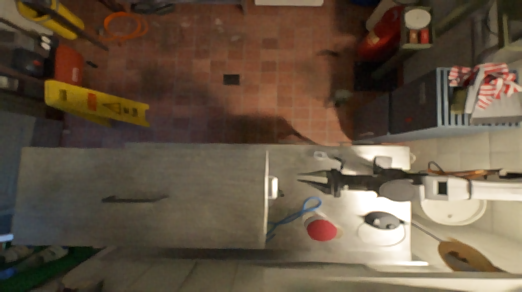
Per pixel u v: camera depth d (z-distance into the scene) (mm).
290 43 1651
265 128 1611
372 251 712
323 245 719
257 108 1620
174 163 413
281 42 1651
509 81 722
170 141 1607
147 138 1607
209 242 404
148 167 412
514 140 888
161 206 408
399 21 1263
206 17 1665
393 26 1271
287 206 727
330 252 700
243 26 1662
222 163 413
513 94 808
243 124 1611
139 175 412
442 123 815
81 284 487
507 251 763
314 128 1610
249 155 414
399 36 1330
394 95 1088
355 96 1625
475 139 1054
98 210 408
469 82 785
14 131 1316
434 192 339
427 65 1389
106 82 1634
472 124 804
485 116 801
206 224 406
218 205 408
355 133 1515
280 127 1612
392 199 300
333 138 1606
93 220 406
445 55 1250
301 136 1607
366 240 720
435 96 821
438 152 1279
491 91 744
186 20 1663
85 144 1607
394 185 300
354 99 1624
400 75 1636
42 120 1455
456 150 1158
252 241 404
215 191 410
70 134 1611
